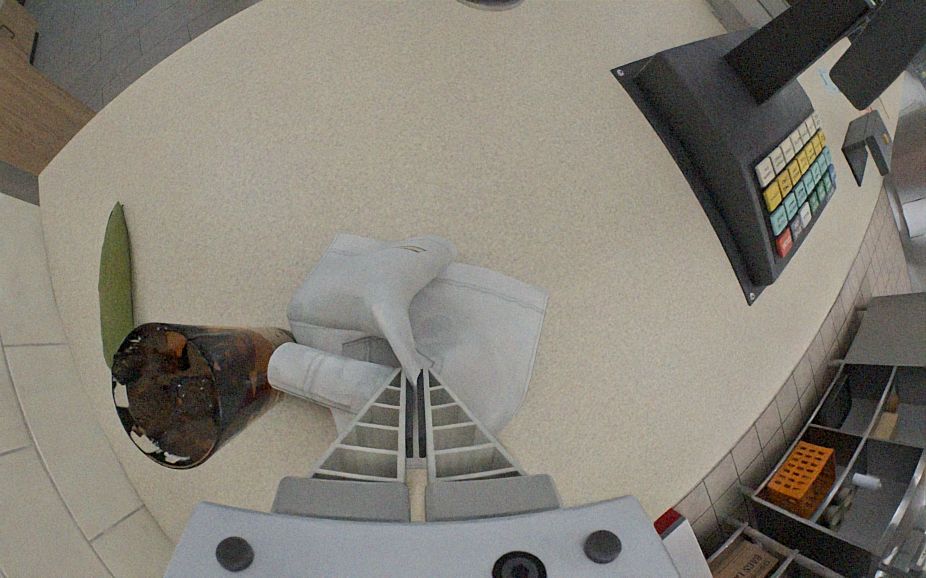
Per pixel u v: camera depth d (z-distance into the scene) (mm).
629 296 303
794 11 174
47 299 232
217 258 271
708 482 1223
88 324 246
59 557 103
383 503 62
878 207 1665
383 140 296
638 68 333
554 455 281
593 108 322
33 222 234
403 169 295
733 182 284
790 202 278
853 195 381
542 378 287
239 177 280
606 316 299
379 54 306
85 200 258
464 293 285
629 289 304
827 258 349
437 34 315
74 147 260
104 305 218
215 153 280
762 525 1024
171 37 1200
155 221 267
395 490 65
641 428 291
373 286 142
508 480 69
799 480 947
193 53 288
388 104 301
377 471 80
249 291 271
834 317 1424
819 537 652
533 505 63
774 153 267
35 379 178
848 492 684
